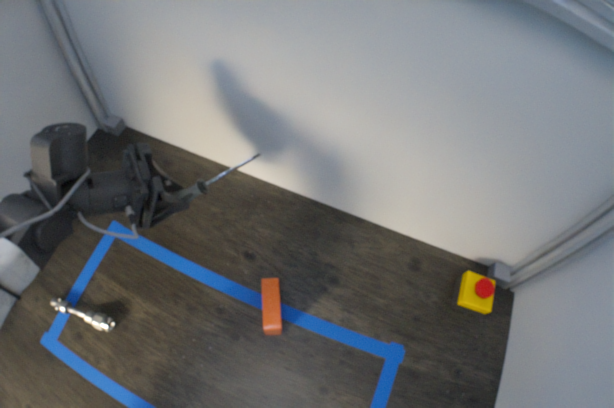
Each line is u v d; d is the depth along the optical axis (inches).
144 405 19.61
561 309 18.85
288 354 22.71
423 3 12.84
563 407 14.06
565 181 16.75
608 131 13.01
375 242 27.86
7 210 11.15
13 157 22.41
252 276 25.56
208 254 26.16
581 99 12.66
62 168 13.07
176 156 30.79
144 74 24.15
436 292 25.87
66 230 13.08
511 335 23.71
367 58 16.31
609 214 15.51
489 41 12.88
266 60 18.90
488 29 12.47
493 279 25.84
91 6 19.75
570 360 15.65
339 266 26.55
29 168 24.56
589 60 11.10
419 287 26.03
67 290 23.15
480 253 26.24
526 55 12.53
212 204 28.50
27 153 23.85
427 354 23.21
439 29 13.50
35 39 20.44
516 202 19.91
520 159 17.15
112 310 22.92
